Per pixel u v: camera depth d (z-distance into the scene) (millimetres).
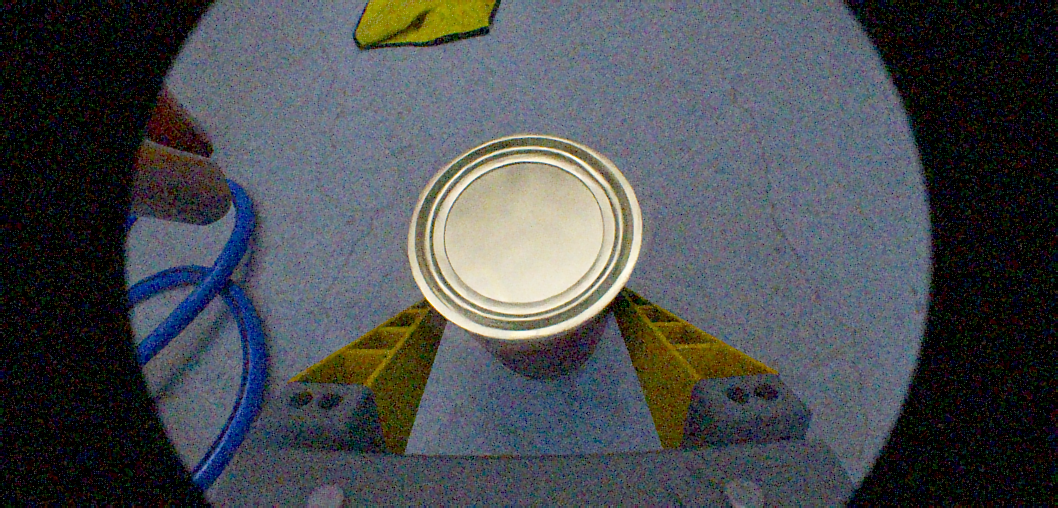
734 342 192
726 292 205
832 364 179
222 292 224
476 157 122
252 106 335
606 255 103
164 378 215
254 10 450
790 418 61
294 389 70
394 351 88
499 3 359
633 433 178
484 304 100
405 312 117
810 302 196
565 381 193
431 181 118
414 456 54
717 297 204
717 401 65
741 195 231
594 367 195
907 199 216
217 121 334
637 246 100
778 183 232
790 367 182
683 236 223
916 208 212
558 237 108
